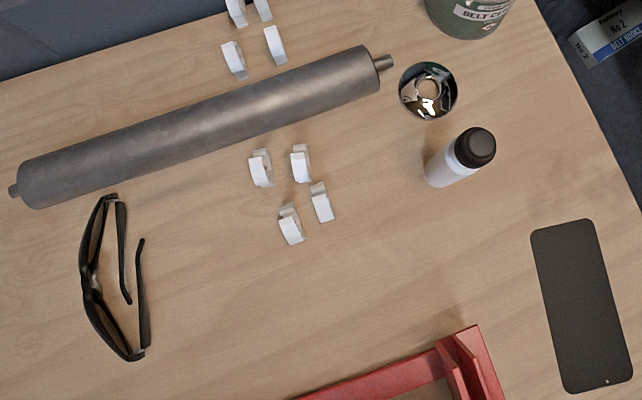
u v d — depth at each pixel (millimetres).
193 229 425
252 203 436
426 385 362
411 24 516
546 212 424
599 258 401
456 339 360
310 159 454
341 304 394
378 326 385
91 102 483
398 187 440
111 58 506
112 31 508
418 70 482
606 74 837
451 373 305
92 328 385
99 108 480
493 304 390
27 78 496
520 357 368
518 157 449
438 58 498
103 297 397
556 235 413
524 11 520
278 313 392
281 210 404
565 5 904
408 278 403
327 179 445
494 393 353
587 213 421
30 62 505
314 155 456
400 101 473
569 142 453
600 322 377
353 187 441
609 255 403
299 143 462
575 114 466
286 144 461
